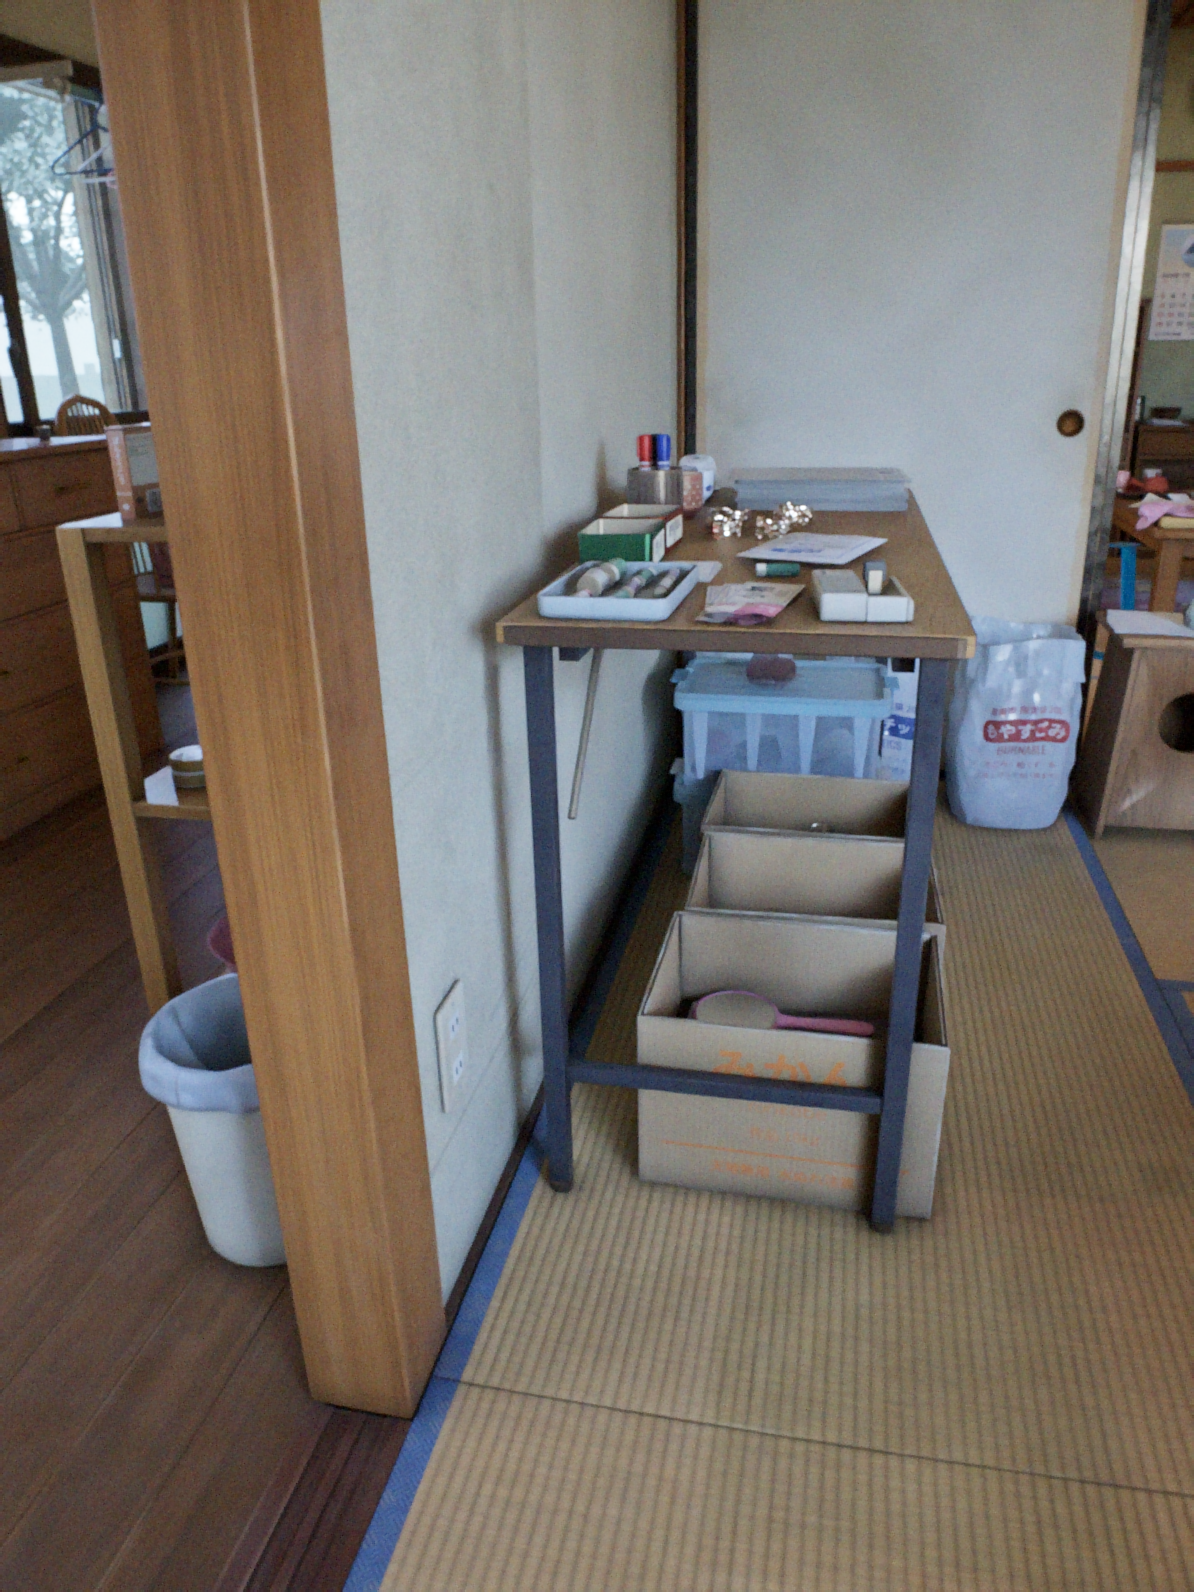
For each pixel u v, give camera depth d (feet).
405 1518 3.340
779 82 7.629
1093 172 7.427
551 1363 3.876
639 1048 4.499
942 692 3.602
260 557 2.649
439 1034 3.853
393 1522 3.327
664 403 7.929
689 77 7.728
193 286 2.446
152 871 4.873
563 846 5.609
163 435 2.589
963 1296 4.107
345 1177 3.319
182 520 2.657
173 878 7.689
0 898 7.442
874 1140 4.400
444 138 3.468
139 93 2.318
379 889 3.175
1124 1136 4.926
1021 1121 5.050
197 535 2.663
